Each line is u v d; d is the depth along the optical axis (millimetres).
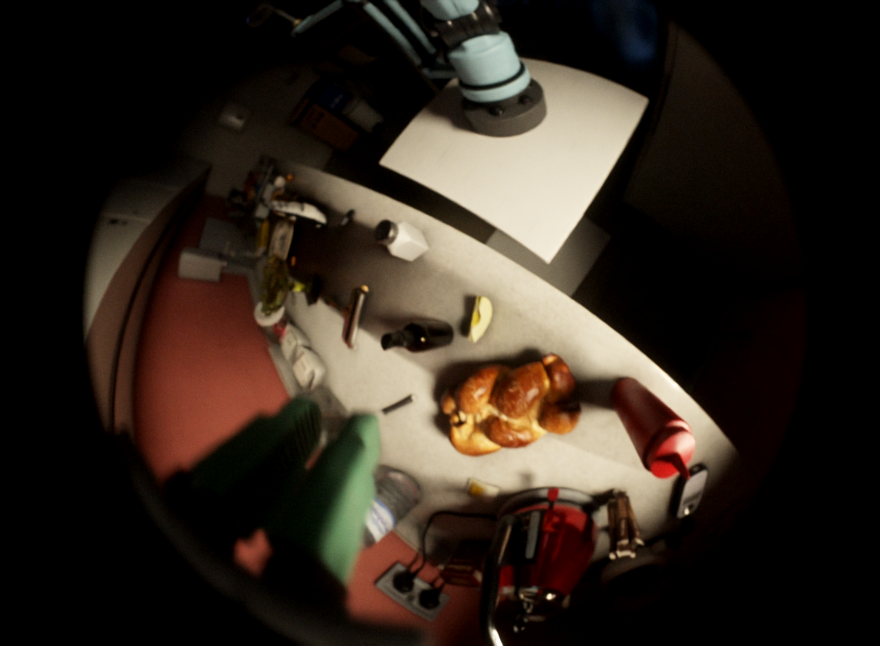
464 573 223
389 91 1873
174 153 582
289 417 66
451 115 369
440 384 383
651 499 182
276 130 1468
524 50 554
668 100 194
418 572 247
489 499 320
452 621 140
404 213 438
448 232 389
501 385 280
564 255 1063
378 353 450
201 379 332
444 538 359
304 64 1088
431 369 392
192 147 746
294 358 568
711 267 537
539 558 151
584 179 260
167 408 185
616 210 902
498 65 183
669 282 789
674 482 166
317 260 582
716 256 463
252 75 754
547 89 275
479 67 189
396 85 1833
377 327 453
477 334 339
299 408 74
